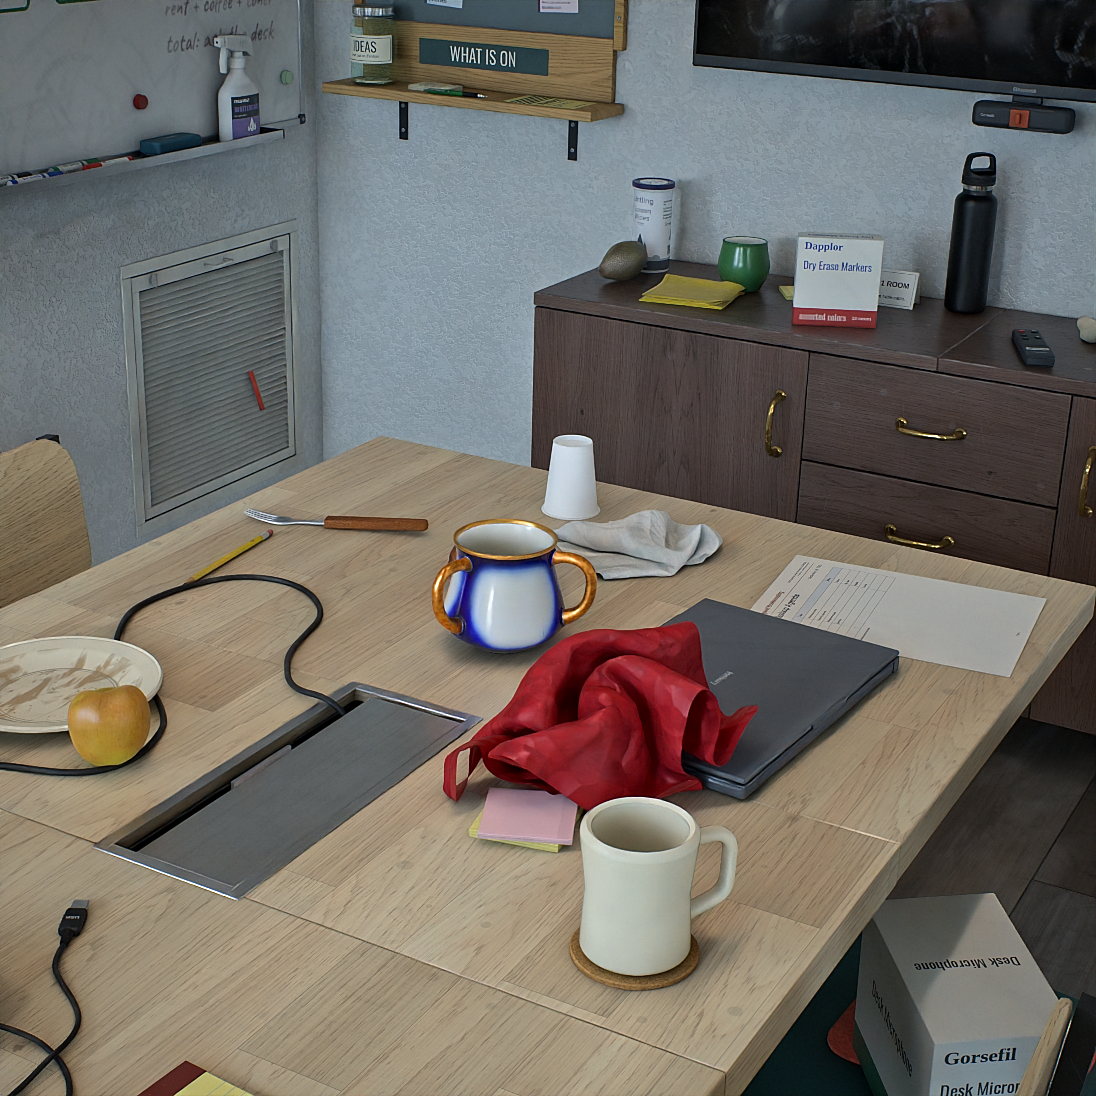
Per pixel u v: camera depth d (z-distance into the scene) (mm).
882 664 1756
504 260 3779
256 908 1379
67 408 3418
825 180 3381
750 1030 1255
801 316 3101
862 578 2011
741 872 1444
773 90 3377
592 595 1782
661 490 3274
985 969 1549
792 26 3230
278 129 3682
